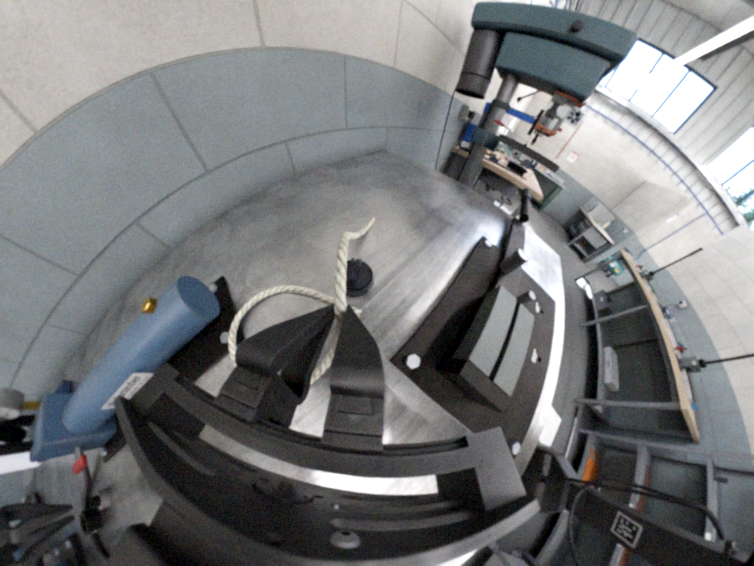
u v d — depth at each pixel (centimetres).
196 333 10.3
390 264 20.0
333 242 21.5
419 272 19.6
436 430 10.0
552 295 18.8
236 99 12.7
